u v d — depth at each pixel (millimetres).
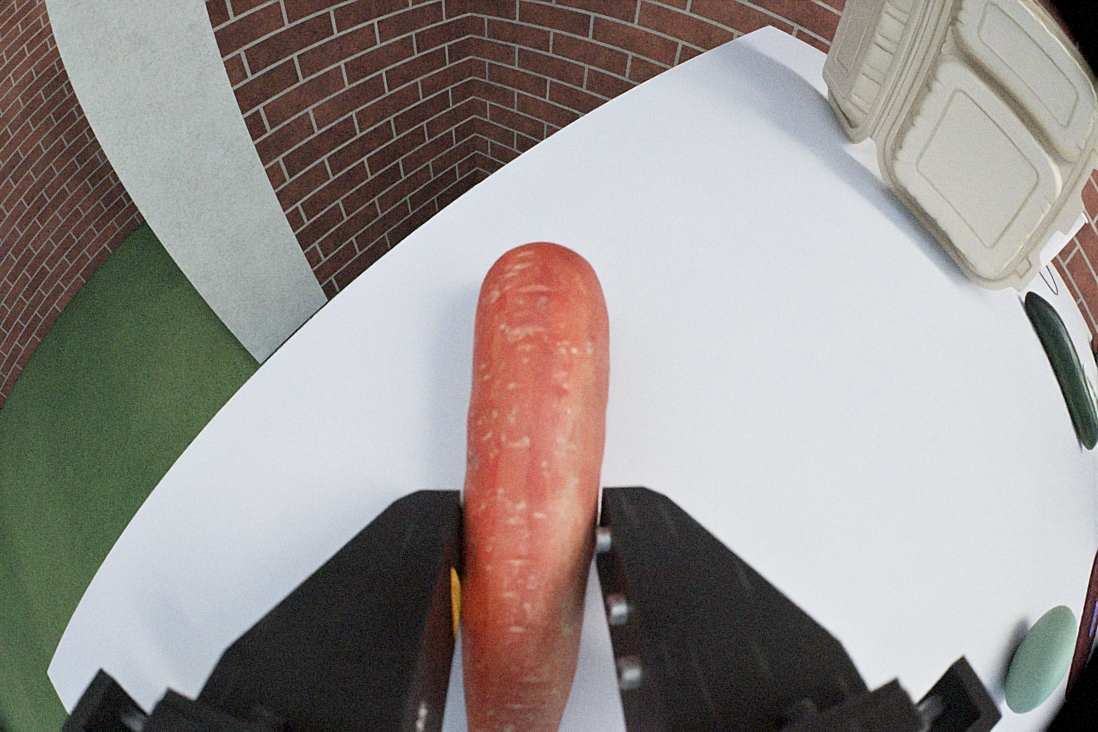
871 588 102
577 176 196
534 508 87
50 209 953
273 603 103
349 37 737
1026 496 106
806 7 456
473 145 1370
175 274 1325
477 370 110
